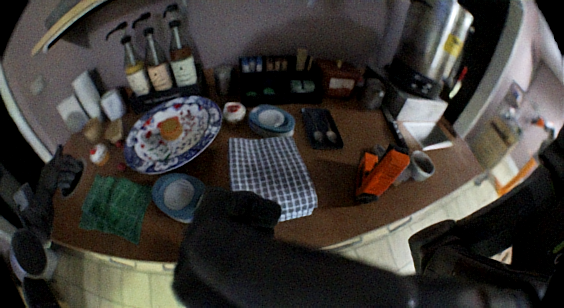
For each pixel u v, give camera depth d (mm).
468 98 2178
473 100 1233
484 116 1280
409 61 464
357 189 353
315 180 382
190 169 377
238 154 321
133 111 516
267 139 368
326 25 525
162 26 399
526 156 1294
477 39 2057
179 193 310
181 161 337
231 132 461
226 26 472
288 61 596
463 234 149
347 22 518
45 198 88
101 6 155
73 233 207
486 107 1126
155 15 358
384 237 1129
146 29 323
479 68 2401
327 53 621
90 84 365
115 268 764
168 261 244
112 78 455
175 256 253
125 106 515
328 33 552
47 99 298
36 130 316
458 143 531
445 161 451
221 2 401
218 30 476
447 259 102
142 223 280
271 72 538
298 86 550
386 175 251
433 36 339
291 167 316
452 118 2524
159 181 310
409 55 453
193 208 284
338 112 551
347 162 420
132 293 691
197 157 400
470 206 1261
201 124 455
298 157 338
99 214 249
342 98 609
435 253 133
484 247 108
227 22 462
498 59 677
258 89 580
